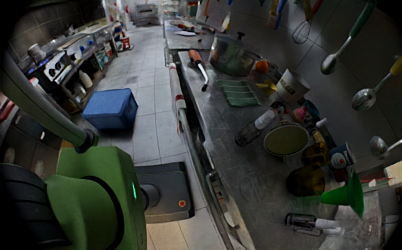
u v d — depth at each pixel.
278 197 0.183
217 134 0.253
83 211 0.058
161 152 0.995
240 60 0.363
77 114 0.890
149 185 0.572
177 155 1.018
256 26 0.578
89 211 0.068
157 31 3.761
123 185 0.172
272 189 0.194
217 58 0.395
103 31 1.053
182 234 0.586
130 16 3.590
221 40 0.329
